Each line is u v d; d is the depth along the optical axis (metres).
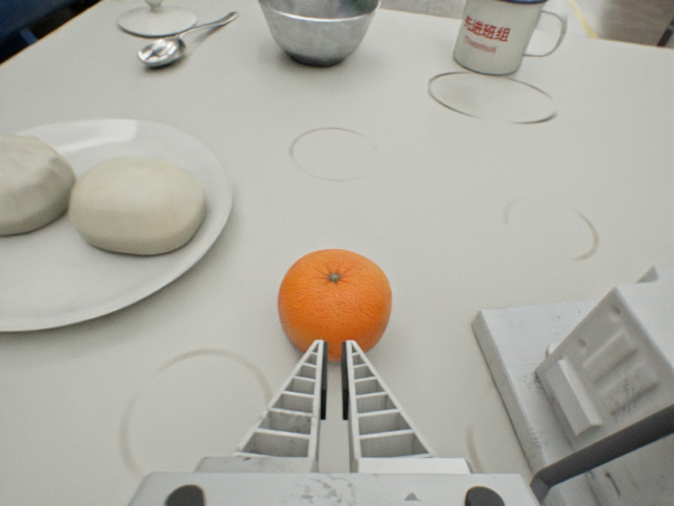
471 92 0.455
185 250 0.262
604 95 0.474
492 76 0.484
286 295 0.213
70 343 0.230
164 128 0.337
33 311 0.226
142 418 0.207
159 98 0.401
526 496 0.068
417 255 0.292
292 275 0.218
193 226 0.263
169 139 0.333
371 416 0.115
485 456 0.207
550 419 0.205
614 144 0.407
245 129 0.377
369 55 0.497
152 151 0.330
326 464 0.199
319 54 0.438
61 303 0.233
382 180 0.344
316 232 0.299
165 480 0.070
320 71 0.461
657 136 0.423
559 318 0.245
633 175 0.375
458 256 0.294
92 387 0.215
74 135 0.329
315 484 0.070
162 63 0.427
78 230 0.252
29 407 0.206
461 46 0.485
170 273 0.244
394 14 0.591
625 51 0.564
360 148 0.371
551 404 0.209
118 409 0.209
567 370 0.192
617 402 0.166
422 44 0.530
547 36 0.578
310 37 0.419
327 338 0.203
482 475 0.072
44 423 0.202
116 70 0.430
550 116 0.432
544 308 0.249
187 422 0.207
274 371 0.228
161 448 0.198
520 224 0.321
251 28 0.523
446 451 0.207
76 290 0.242
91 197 0.241
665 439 0.147
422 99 0.437
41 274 0.251
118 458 0.194
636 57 0.553
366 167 0.354
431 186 0.343
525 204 0.337
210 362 0.229
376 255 0.289
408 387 0.228
